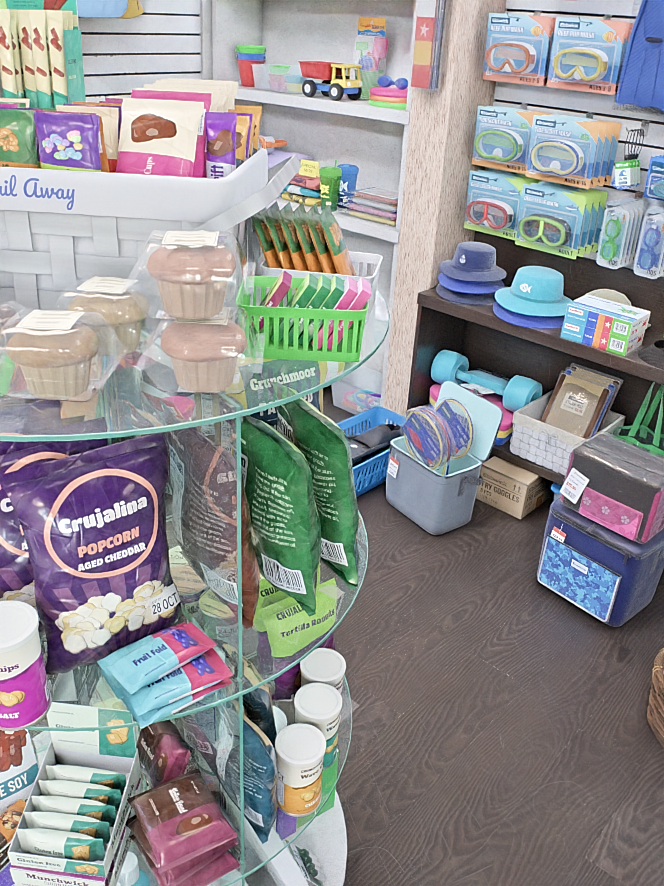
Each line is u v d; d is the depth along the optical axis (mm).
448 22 2595
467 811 1814
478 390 3038
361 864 1685
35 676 888
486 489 2966
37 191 897
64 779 1170
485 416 2744
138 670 921
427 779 1888
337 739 1339
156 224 905
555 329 2682
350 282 913
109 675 948
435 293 2963
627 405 2900
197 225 900
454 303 2870
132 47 3144
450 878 1665
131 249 928
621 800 1854
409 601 2469
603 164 2623
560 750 1981
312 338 929
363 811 1802
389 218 3119
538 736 2018
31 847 1084
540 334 2662
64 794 1142
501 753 1966
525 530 2844
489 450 2732
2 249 940
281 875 1386
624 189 2671
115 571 948
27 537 902
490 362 3257
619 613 2361
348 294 894
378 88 2928
